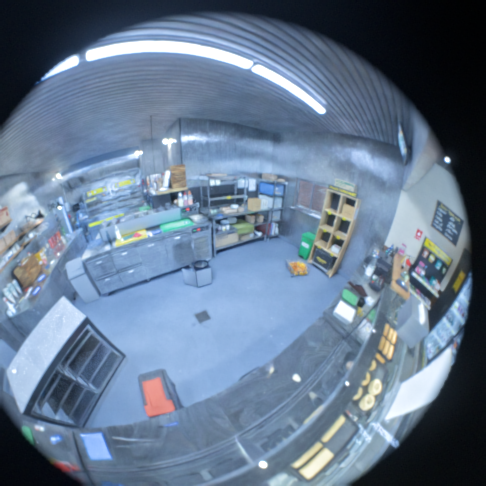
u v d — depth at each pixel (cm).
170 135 246.7
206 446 39.1
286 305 217.0
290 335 174.7
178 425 48.5
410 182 48.9
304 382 63.6
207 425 49.4
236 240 345.3
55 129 62.5
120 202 470.1
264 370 74.5
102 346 131.8
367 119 61.0
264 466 10.9
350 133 129.0
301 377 66.7
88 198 415.5
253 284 259.0
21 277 106.4
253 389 65.6
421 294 87.4
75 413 62.5
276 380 68.2
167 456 31.8
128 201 486.3
